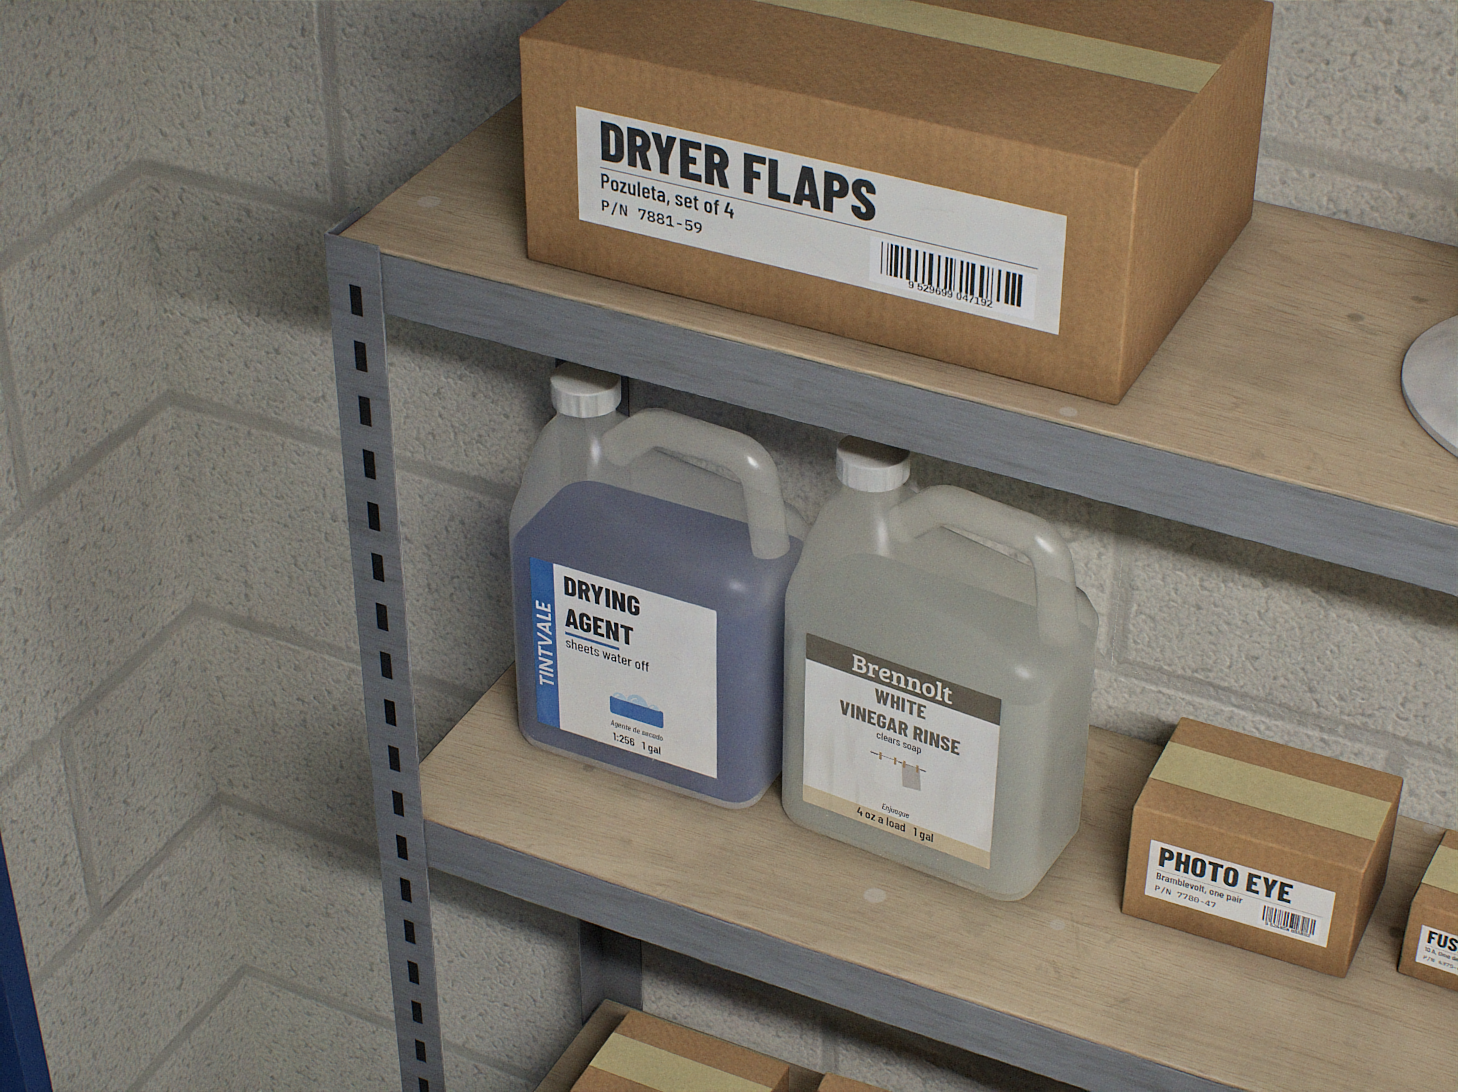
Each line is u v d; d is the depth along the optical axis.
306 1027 2.553
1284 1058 1.677
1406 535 1.410
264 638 2.303
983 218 1.461
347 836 2.385
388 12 1.915
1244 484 1.439
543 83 1.545
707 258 1.556
